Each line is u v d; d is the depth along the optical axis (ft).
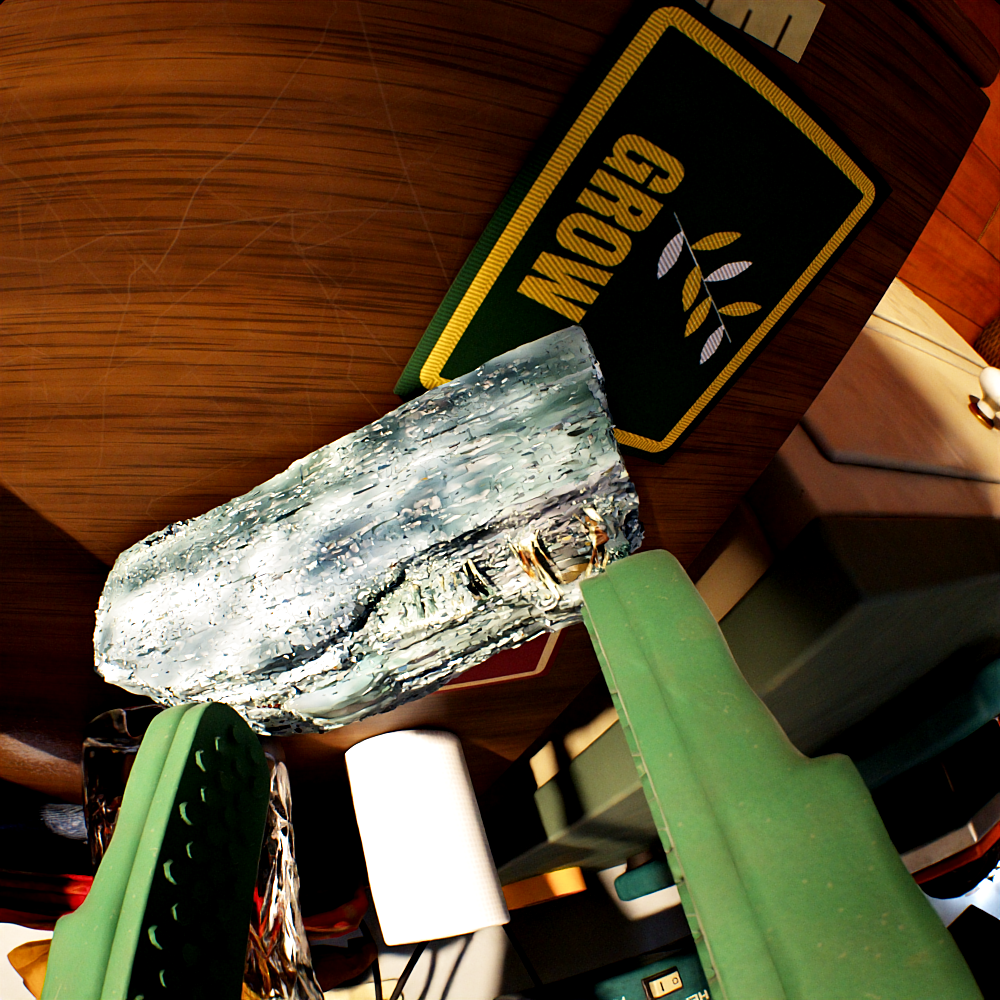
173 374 0.278
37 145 0.167
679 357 0.352
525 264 0.282
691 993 1.016
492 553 0.284
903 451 0.638
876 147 0.260
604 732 0.746
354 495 0.300
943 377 0.992
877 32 0.201
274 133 0.205
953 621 0.585
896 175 0.276
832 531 0.456
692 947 1.110
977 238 3.413
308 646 0.264
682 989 1.021
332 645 0.272
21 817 0.614
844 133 0.252
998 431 0.934
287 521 0.304
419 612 0.274
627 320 0.322
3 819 0.598
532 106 0.224
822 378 0.403
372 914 1.540
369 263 0.266
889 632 0.498
